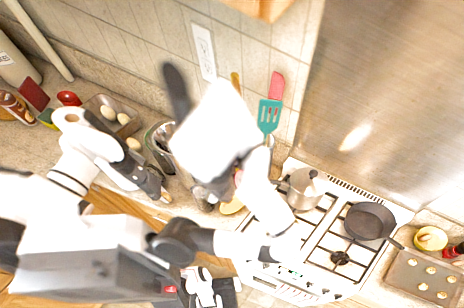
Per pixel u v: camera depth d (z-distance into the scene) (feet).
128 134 2.355
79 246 1.059
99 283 0.989
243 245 1.253
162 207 2.328
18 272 0.980
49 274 0.988
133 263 1.189
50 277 0.982
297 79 1.633
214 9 1.428
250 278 4.009
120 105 2.305
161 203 2.333
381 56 1.328
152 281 1.388
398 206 2.415
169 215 2.643
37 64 2.392
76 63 2.269
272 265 2.582
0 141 2.224
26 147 2.247
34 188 0.779
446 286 2.534
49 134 2.296
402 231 2.643
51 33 2.070
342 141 1.965
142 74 2.113
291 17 1.323
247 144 0.789
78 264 1.016
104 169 1.989
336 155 2.132
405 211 2.416
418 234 2.582
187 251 1.116
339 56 1.405
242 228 2.297
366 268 2.426
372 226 2.469
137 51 1.909
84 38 1.987
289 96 1.774
